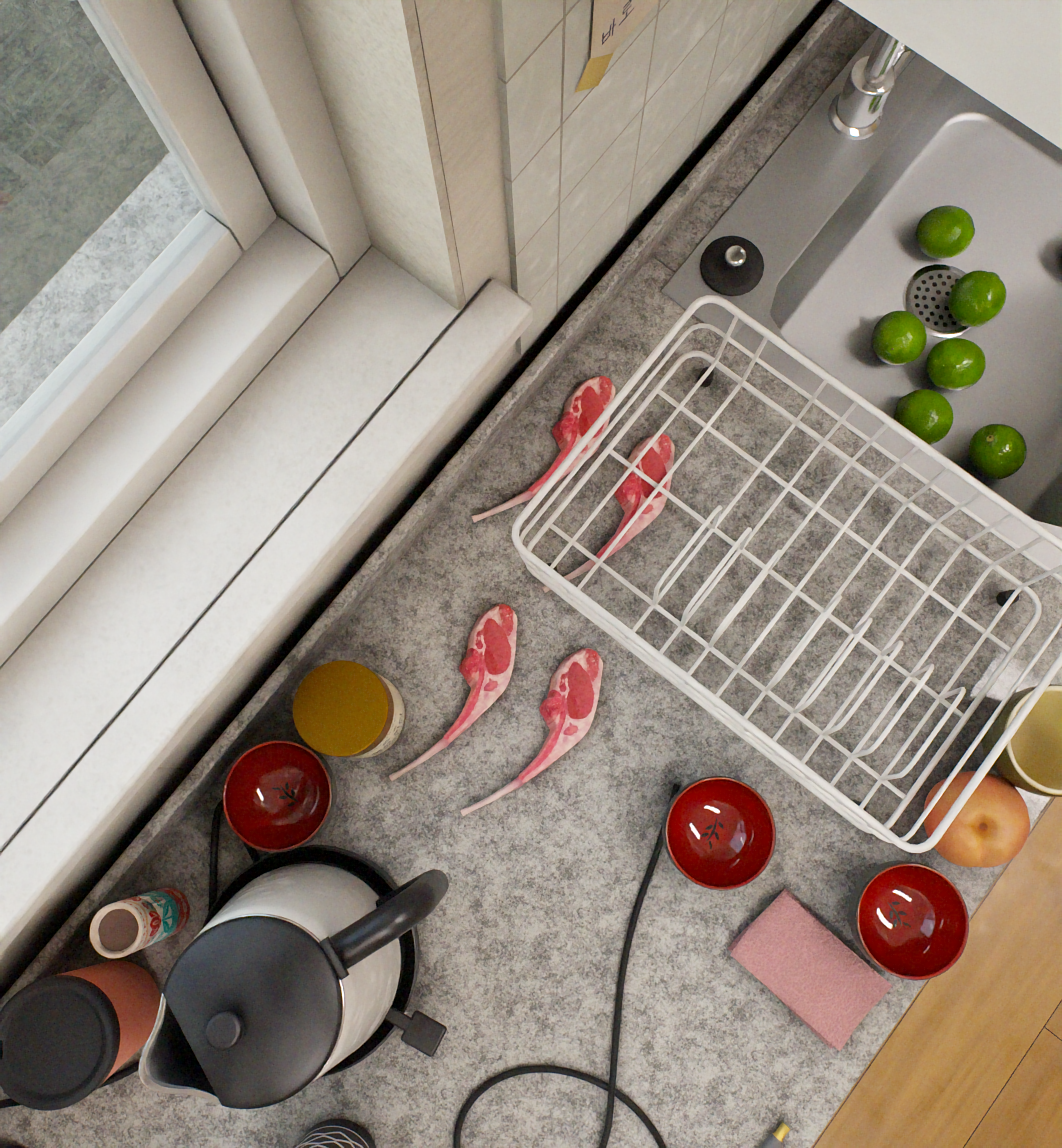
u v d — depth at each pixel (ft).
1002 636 3.169
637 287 3.379
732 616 3.108
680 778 3.101
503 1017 2.985
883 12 1.307
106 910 2.698
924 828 3.070
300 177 2.117
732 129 3.297
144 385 2.364
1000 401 3.908
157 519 2.442
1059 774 2.978
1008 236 4.026
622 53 2.282
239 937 2.328
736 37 2.897
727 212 3.414
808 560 3.215
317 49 1.836
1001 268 4.003
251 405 2.490
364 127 1.985
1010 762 2.820
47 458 2.286
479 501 3.256
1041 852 5.781
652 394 3.230
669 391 3.316
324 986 2.316
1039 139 4.038
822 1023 2.922
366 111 1.917
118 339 2.259
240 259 2.417
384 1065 2.964
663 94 2.692
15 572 2.289
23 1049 2.589
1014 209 4.046
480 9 1.710
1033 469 3.861
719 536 3.231
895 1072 5.583
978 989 5.655
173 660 2.384
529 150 2.201
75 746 2.350
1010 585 3.197
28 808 2.326
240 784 3.013
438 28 1.642
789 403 3.306
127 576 2.418
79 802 2.329
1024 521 2.817
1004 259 4.010
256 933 2.332
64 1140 2.935
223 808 2.918
